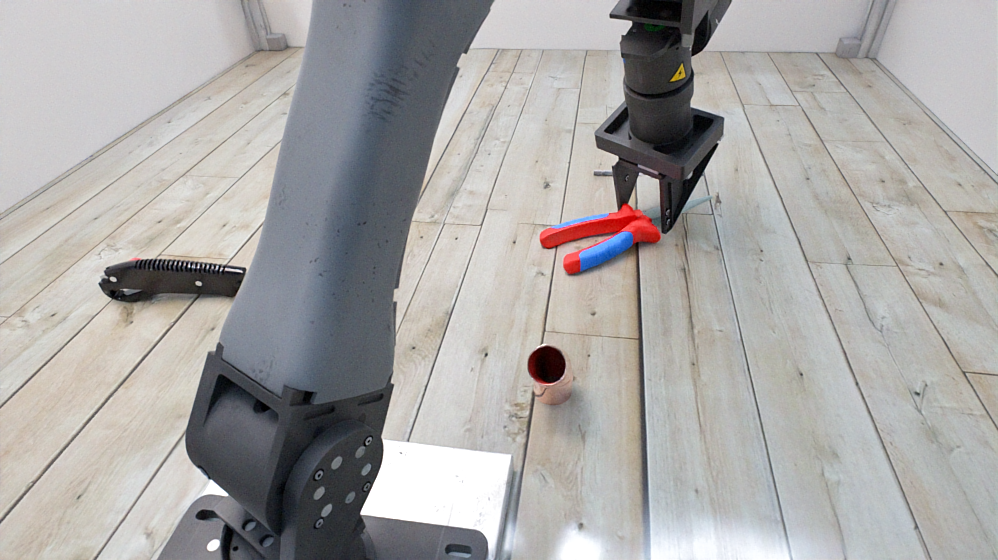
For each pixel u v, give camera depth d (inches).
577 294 20.89
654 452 15.59
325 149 8.48
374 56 8.09
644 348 18.65
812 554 13.30
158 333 20.12
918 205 24.63
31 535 14.40
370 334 9.46
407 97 8.48
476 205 26.03
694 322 19.51
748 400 16.84
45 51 28.71
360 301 9.08
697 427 16.17
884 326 19.01
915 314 19.39
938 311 19.46
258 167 29.85
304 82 8.73
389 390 10.51
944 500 14.19
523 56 42.25
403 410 17.05
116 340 19.92
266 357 8.85
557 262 22.45
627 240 22.25
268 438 8.98
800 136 30.23
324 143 8.49
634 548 13.57
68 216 26.69
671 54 17.80
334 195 8.42
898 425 15.96
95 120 31.86
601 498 14.60
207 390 9.53
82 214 26.78
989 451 15.21
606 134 21.70
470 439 16.16
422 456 15.06
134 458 16.09
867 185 26.08
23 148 27.96
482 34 43.41
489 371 18.13
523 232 24.18
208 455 9.45
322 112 8.52
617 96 35.51
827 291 20.49
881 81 35.79
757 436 15.86
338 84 8.38
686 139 20.86
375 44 8.07
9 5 26.81
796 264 21.77
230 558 10.79
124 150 32.14
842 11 38.59
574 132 31.68
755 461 15.26
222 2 41.63
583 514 14.28
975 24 28.66
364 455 9.87
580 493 14.73
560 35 42.54
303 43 46.13
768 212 24.65
